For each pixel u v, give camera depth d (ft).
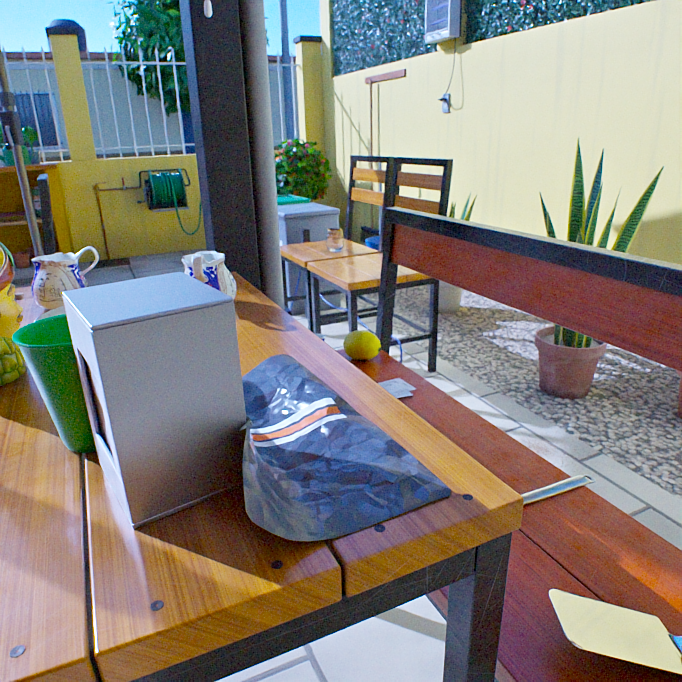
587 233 6.193
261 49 4.062
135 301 1.160
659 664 1.708
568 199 9.015
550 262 2.838
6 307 1.924
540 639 1.886
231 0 3.820
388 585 1.162
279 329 2.394
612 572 2.164
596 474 5.243
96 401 1.323
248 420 1.294
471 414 3.437
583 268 2.644
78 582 1.038
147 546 1.131
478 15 10.194
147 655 0.931
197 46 3.823
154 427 1.143
